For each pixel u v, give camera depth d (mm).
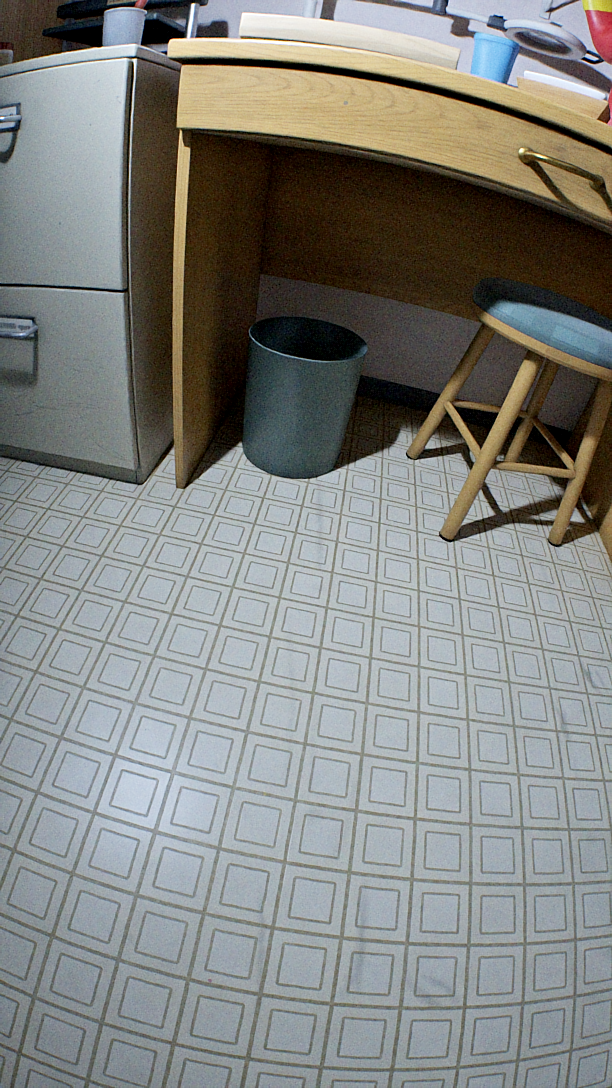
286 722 602
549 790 567
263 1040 324
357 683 659
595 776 585
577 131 376
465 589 822
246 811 510
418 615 765
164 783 517
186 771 533
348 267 1021
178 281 619
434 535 914
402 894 458
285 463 943
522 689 685
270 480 959
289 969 386
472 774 577
